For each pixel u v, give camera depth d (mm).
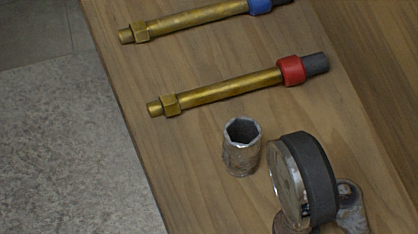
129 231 2021
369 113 961
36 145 2106
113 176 2075
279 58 973
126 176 2075
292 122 965
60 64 2195
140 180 2071
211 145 954
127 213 2038
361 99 970
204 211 923
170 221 919
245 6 1004
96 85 2172
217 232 914
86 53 2208
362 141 957
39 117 2136
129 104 973
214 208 925
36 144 2107
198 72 990
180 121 965
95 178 2073
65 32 2137
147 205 2046
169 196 930
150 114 955
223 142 897
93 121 2132
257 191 933
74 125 2128
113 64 993
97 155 2096
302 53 1000
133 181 2070
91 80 2177
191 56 998
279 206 926
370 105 952
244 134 916
